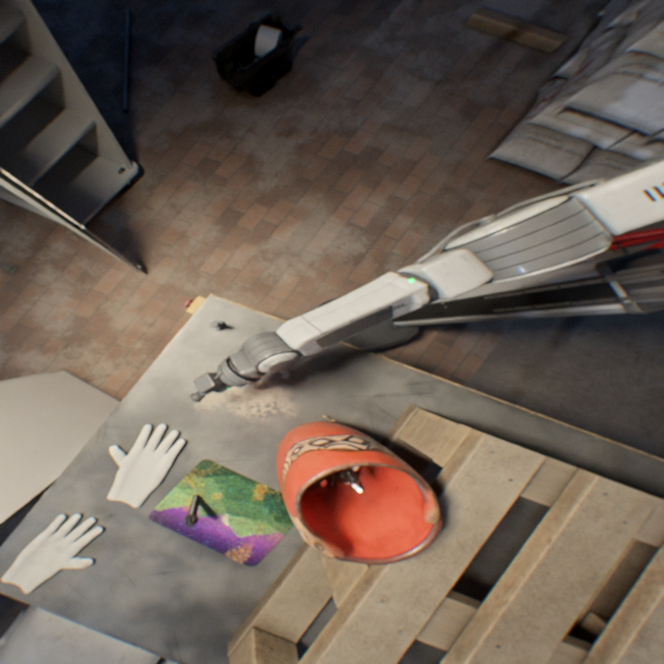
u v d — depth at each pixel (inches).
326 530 12.69
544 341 52.37
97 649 25.59
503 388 51.80
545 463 13.66
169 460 17.89
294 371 18.81
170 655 17.66
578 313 19.56
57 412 38.27
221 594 17.89
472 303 26.72
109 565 18.00
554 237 7.59
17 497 23.68
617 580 17.23
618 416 51.48
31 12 25.58
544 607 12.48
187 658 17.65
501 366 52.06
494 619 12.51
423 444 15.60
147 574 17.97
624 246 51.98
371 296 10.29
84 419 39.99
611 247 53.33
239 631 17.51
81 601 17.86
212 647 17.69
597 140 47.09
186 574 17.97
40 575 17.56
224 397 18.70
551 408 51.57
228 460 18.43
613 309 17.51
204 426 18.58
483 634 12.48
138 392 18.72
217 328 18.39
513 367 52.05
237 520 18.09
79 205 49.20
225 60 49.81
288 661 15.75
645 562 17.30
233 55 49.96
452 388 18.74
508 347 52.29
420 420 16.99
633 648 12.37
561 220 7.47
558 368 52.04
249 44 50.13
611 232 7.86
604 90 38.66
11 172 38.46
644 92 37.74
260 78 51.41
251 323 19.02
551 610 12.47
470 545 12.65
